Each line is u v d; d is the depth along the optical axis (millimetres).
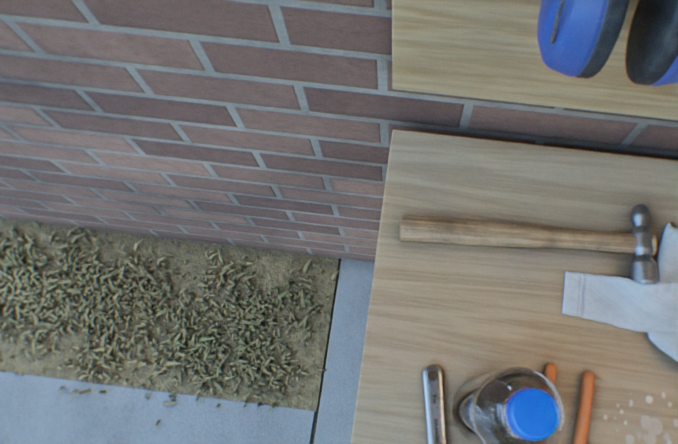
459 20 534
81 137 984
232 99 786
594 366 690
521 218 734
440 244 727
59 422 1514
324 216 1251
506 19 524
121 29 656
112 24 649
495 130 778
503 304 708
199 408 1519
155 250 1620
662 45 396
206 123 870
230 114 830
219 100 793
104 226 1588
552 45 417
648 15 420
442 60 599
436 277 717
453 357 694
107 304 1586
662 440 669
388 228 732
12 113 922
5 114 929
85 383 1537
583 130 748
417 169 750
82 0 613
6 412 1521
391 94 721
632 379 686
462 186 744
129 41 678
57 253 1606
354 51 641
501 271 718
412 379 688
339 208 1185
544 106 703
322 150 913
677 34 388
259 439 1499
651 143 758
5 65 772
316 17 592
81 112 886
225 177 1089
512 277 716
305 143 895
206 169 1060
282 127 851
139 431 1507
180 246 1622
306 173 1018
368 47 631
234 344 1549
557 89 624
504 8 510
